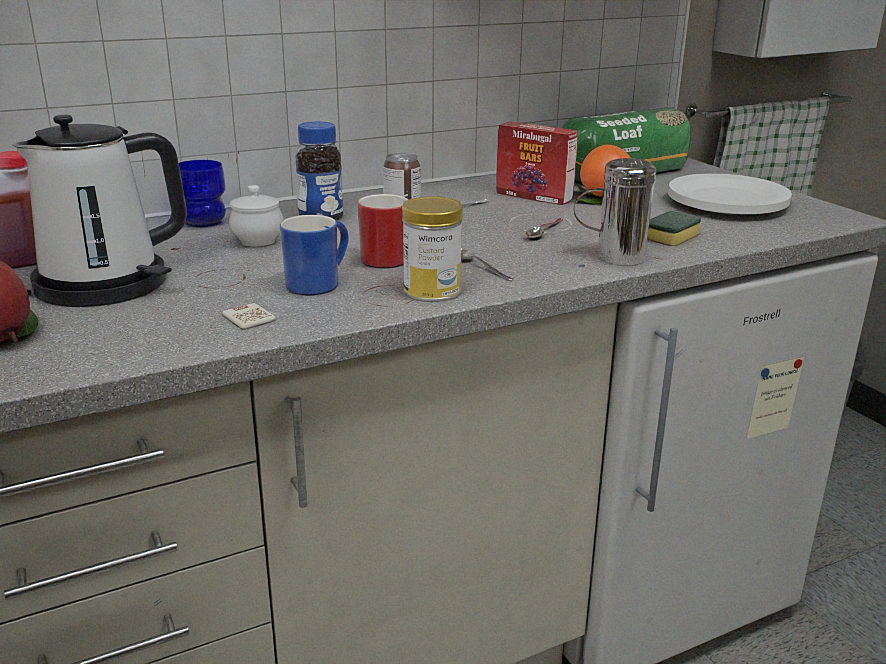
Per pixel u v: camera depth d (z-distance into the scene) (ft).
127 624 3.919
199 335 3.682
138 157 4.999
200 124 5.086
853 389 9.030
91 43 4.674
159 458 3.524
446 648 4.949
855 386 9.001
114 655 3.780
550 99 6.109
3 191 4.219
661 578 5.412
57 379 3.319
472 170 6.037
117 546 3.748
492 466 4.580
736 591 5.851
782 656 6.015
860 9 6.492
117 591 3.831
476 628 5.002
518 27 5.786
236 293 4.103
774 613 6.387
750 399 5.146
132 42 4.761
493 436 4.503
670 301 4.549
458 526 4.632
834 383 5.468
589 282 4.268
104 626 3.868
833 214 5.306
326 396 3.944
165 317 3.847
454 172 5.978
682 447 5.028
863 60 7.411
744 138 6.739
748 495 5.502
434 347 4.117
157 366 3.422
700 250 4.702
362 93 5.464
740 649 6.067
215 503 3.890
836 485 7.854
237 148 5.236
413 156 5.038
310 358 3.680
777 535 5.822
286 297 4.064
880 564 6.892
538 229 4.914
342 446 4.090
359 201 4.396
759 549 5.788
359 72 5.404
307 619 4.393
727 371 4.955
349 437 4.089
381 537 4.413
